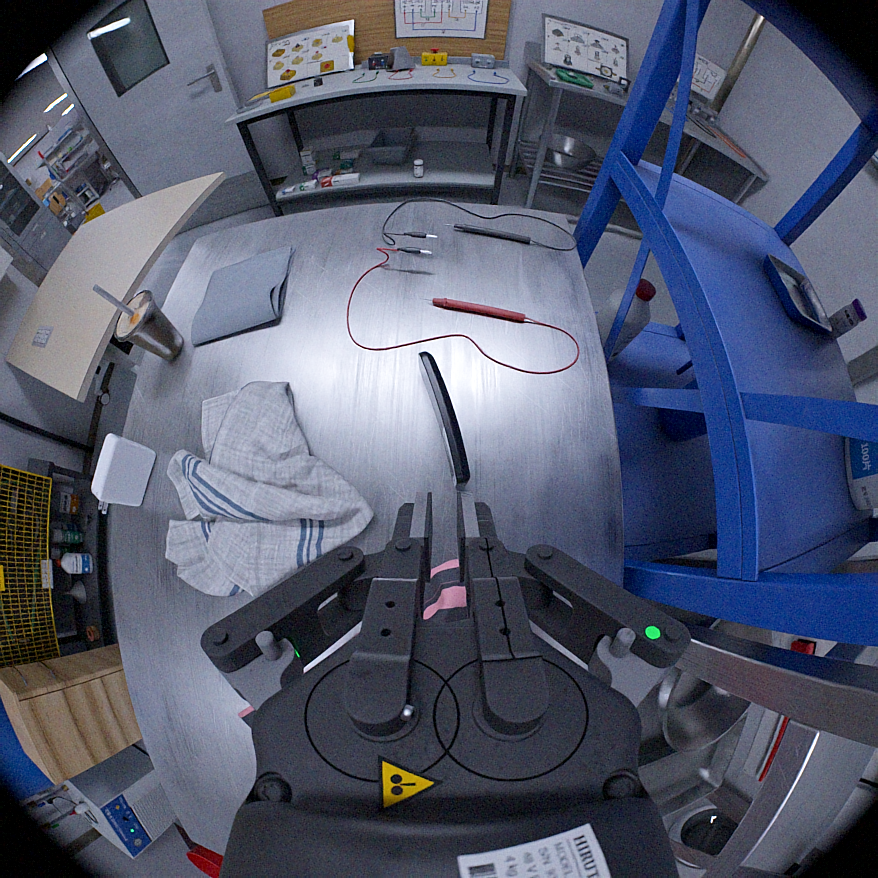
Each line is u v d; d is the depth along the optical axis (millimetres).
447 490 321
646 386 634
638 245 1481
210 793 190
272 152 1331
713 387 206
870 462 142
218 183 588
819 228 501
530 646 60
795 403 124
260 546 283
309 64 707
